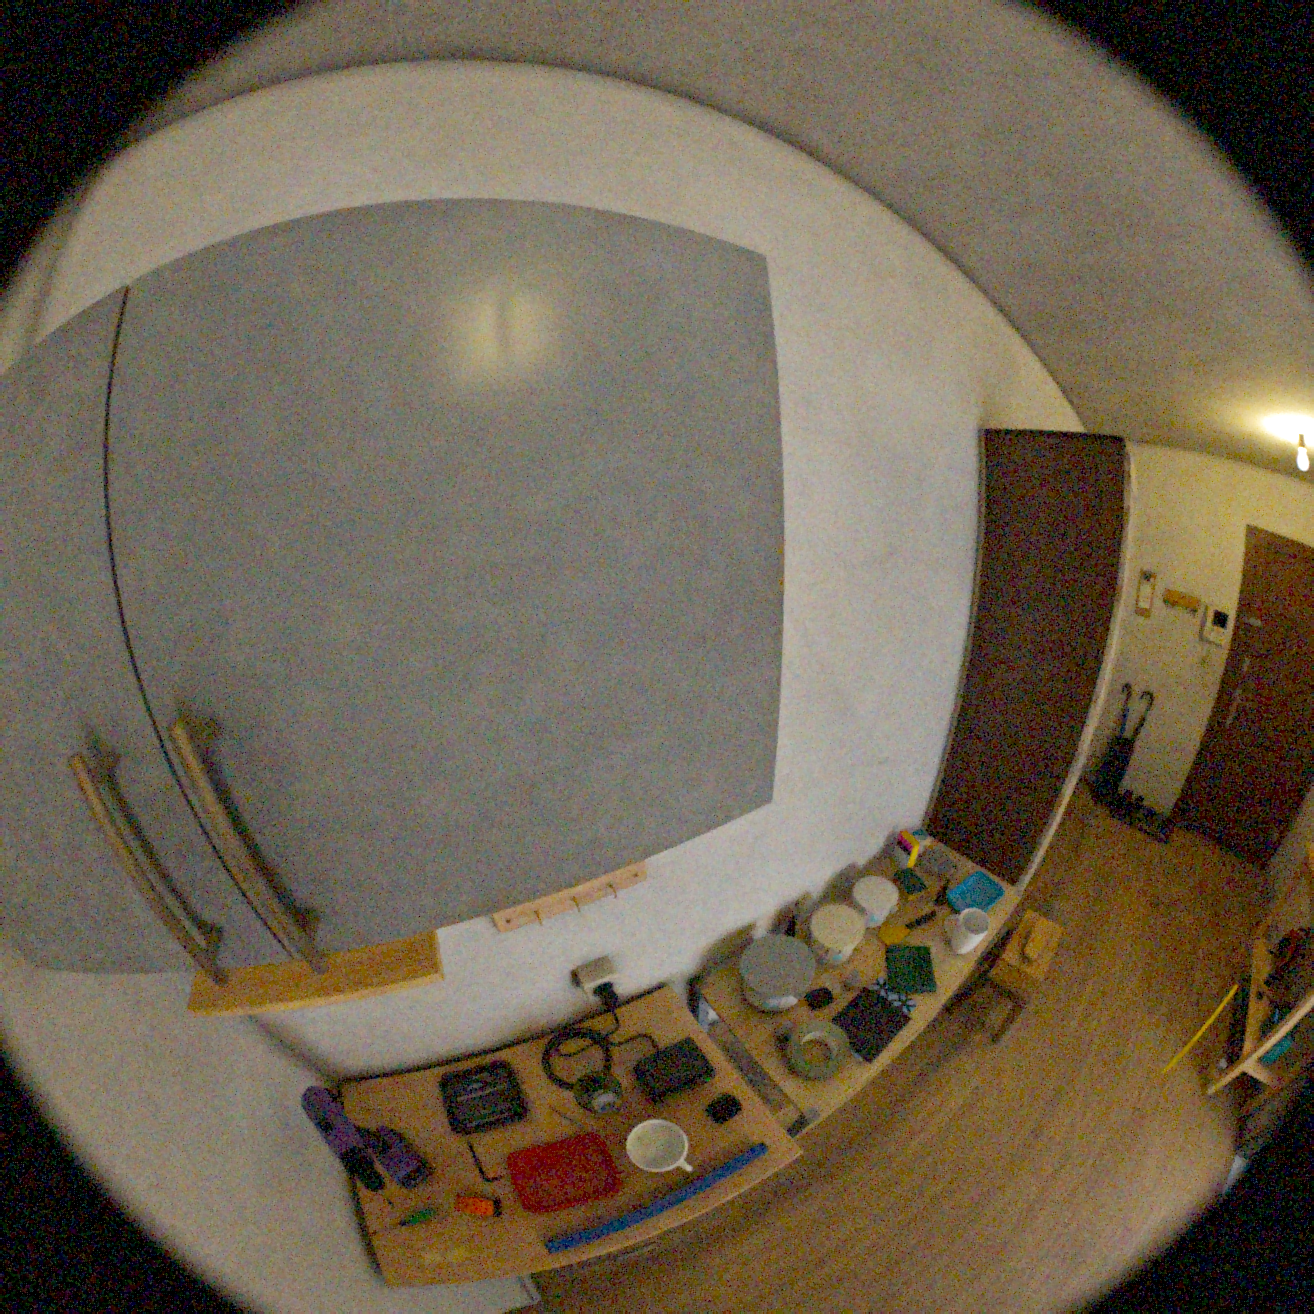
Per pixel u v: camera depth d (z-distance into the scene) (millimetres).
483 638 198
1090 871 1556
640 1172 400
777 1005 716
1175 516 1346
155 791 117
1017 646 903
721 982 833
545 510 195
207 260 58
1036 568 809
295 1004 281
